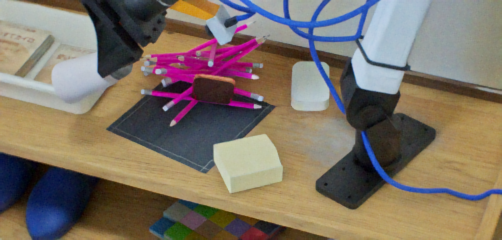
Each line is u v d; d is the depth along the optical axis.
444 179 1.718
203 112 1.839
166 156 1.765
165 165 1.751
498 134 1.790
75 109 1.833
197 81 1.797
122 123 1.823
